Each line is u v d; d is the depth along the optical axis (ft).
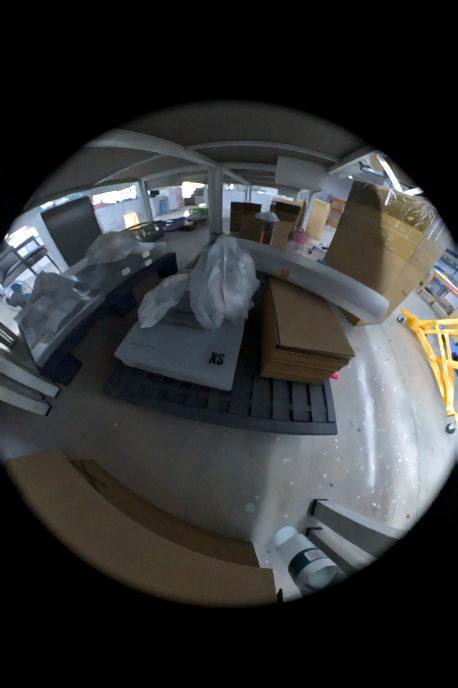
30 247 4.598
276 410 0.928
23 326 1.233
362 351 1.868
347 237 1.768
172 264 2.670
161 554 0.321
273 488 0.961
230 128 0.890
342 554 0.309
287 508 0.849
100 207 8.553
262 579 0.258
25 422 0.901
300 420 0.888
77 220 2.391
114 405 1.295
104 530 0.306
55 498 0.277
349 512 0.540
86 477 0.659
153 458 1.060
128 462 1.004
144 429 1.199
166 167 2.776
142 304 1.110
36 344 1.038
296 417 0.900
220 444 1.179
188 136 1.076
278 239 3.649
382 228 1.103
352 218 1.494
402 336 2.226
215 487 0.966
